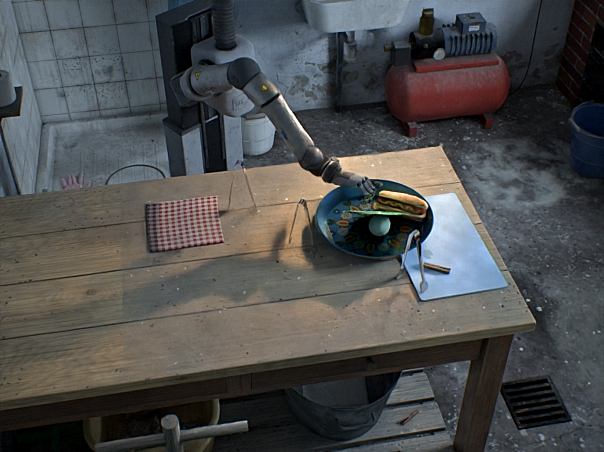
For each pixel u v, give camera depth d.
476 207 3.633
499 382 2.185
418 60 3.908
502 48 4.201
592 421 2.768
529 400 2.835
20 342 1.968
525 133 4.067
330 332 1.982
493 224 3.544
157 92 3.990
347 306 2.047
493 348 2.081
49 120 3.984
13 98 2.851
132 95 3.976
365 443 2.709
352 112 4.226
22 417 1.966
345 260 2.174
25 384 1.871
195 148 2.739
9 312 2.043
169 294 2.085
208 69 2.264
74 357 1.931
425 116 3.976
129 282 2.120
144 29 3.762
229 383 2.020
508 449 2.689
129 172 3.781
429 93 3.888
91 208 2.350
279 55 3.994
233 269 2.153
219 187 2.419
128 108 4.019
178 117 2.646
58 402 1.953
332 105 4.242
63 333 1.988
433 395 2.612
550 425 2.760
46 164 3.727
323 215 2.293
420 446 2.469
